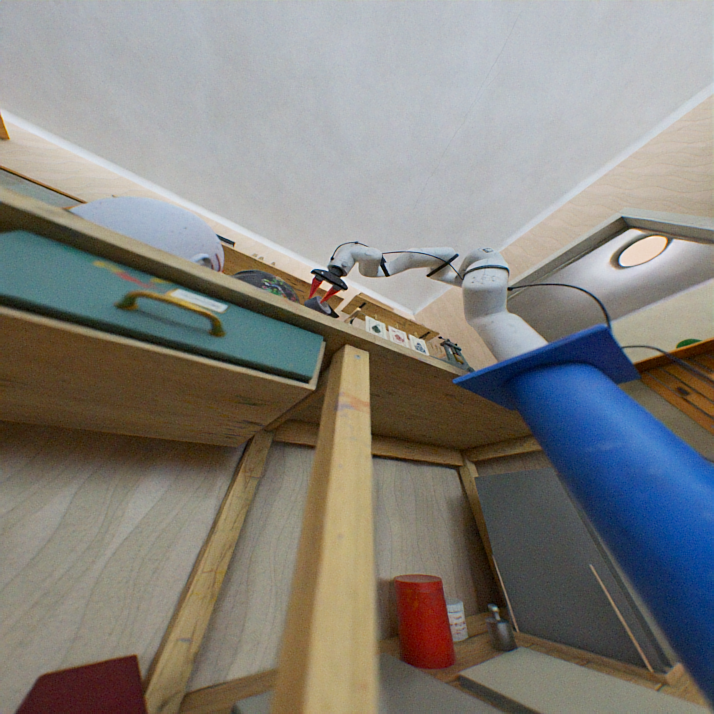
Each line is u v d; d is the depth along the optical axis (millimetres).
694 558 177
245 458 641
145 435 539
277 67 1152
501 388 403
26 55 1119
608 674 432
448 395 663
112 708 267
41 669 360
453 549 850
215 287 351
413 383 603
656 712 328
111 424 476
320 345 409
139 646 413
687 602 171
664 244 1859
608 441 247
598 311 2526
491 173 1511
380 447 931
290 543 622
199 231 420
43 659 366
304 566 216
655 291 2306
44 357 280
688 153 1146
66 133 1345
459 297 2025
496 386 397
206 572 463
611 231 1306
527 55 1126
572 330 2779
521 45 1102
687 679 417
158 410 417
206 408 411
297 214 1708
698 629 164
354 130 1340
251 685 409
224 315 342
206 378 324
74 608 407
